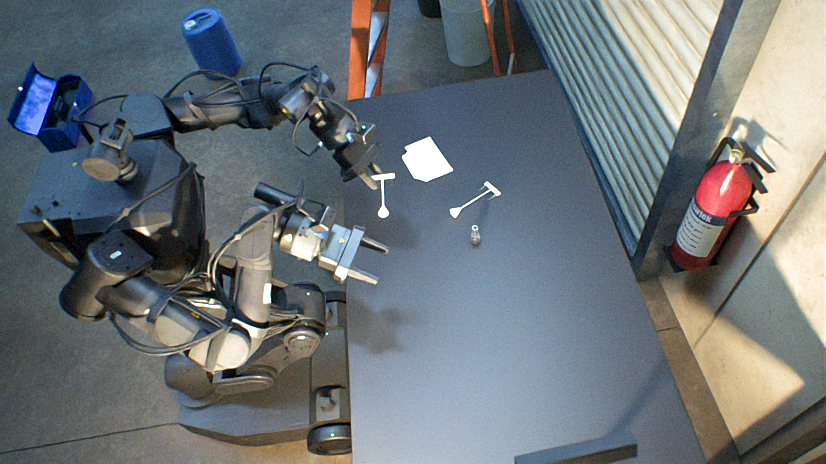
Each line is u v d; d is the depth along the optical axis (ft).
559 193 4.964
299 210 3.624
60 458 6.738
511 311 4.331
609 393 3.877
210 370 3.455
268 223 3.451
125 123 3.544
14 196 9.597
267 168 9.328
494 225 4.831
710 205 4.892
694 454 3.583
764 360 5.206
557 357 4.073
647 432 3.696
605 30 7.086
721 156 5.311
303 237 3.516
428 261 4.682
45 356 7.620
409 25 11.333
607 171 8.011
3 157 10.262
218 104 4.055
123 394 7.167
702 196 4.932
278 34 11.640
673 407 3.774
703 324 6.325
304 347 5.436
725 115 5.014
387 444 3.830
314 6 12.135
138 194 3.636
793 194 4.368
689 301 6.578
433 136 5.548
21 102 9.895
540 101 5.690
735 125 4.982
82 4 13.383
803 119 4.092
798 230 4.388
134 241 3.613
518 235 4.743
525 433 3.778
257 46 11.463
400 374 4.120
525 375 4.018
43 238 3.665
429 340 4.258
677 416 3.736
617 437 2.494
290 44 11.377
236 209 8.859
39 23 13.086
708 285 6.043
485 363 4.103
